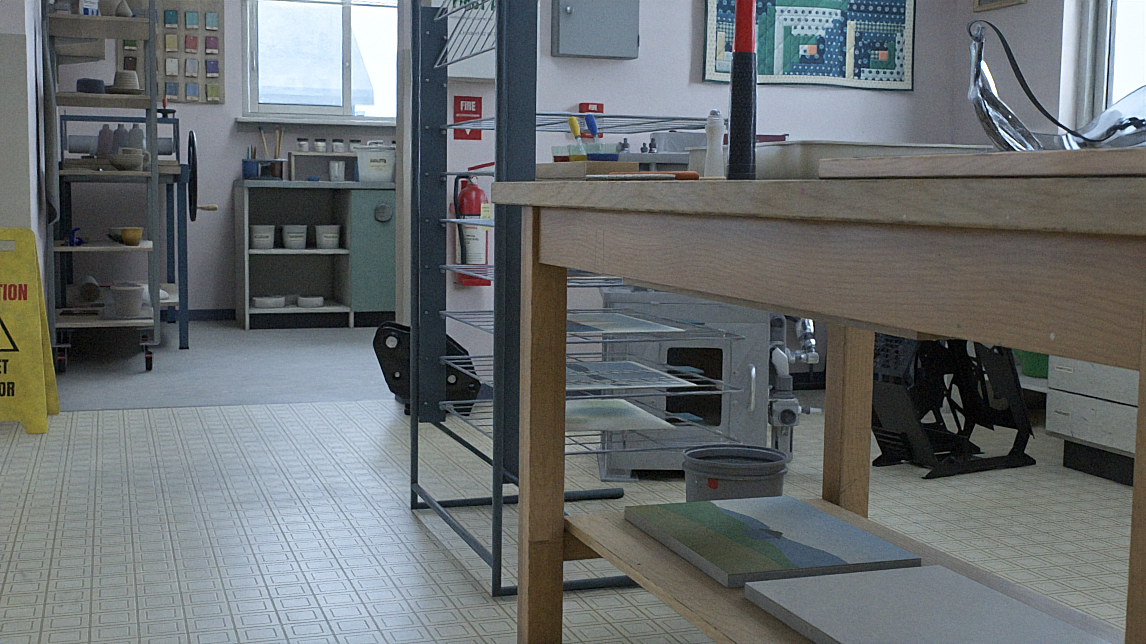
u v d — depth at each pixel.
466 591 2.493
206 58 7.298
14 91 4.264
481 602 2.428
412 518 3.039
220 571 2.599
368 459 3.694
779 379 3.469
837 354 2.298
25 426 3.988
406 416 4.401
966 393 3.872
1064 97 4.689
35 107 4.779
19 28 4.254
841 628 1.575
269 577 2.564
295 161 7.520
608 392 3.443
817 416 4.520
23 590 2.460
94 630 2.245
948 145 1.868
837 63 5.062
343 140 7.494
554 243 2.004
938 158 1.001
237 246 7.296
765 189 1.251
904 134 5.215
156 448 3.805
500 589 2.444
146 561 2.661
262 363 5.670
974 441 4.100
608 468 3.462
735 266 1.427
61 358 5.235
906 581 1.770
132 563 2.645
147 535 2.858
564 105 4.748
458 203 4.567
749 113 1.548
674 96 4.883
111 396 4.728
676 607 1.743
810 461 3.755
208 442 3.905
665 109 4.876
